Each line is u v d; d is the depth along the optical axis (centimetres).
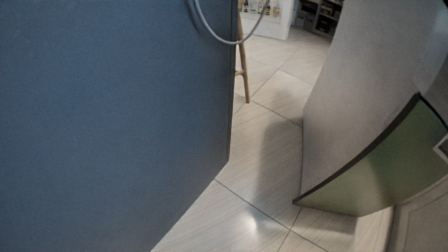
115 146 19.3
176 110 27.0
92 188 18.2
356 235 49.4
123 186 24.3
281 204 64.4
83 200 17.2
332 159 42.7
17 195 6.7
